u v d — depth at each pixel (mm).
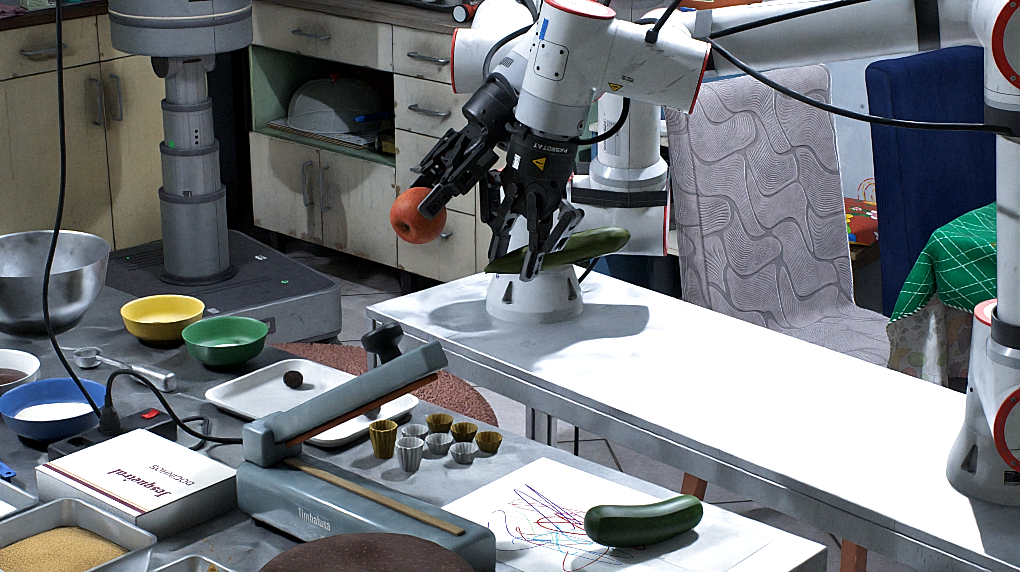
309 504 1925
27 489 2103
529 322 2646
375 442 2172
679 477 4121
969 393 2100
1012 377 1904
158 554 1949
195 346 2431
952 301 3295
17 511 1959
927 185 3854
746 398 2377
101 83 5181
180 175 4474
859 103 4537
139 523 1950
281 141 5414
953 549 1989
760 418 2314
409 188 2059
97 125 5175
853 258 4261
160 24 4242
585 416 2403
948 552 1996
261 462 1983
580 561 1931
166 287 4532
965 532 2009
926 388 2409
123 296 2746
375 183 5176
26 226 5091
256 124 5506
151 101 5326
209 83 6036
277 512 1966
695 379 2441
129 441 2131
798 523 3900
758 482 2192
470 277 2849
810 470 2164
